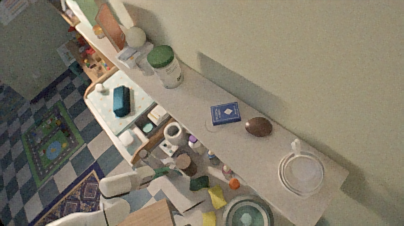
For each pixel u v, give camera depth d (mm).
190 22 568
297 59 374
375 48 246
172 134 1243
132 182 767
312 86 393
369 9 219
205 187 1045
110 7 1059
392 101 275
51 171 2401
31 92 3138
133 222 1020
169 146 1199
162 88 785
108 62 1796
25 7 2449
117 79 1662
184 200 1056
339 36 278
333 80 342
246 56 488
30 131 2907
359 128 368
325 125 444
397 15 194
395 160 341
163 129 1257
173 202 1061
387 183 399
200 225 972
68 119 2843
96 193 2116
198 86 751
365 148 390
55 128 2806
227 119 625
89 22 1123
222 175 1086
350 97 337
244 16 397
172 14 611
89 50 2002
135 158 1212
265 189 511
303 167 453
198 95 727
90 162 2356
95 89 1569
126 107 1414
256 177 532
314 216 451
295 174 462
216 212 991
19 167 2565
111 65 1834
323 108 412
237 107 641
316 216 450
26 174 2468
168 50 691
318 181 422
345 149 444
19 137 2905
